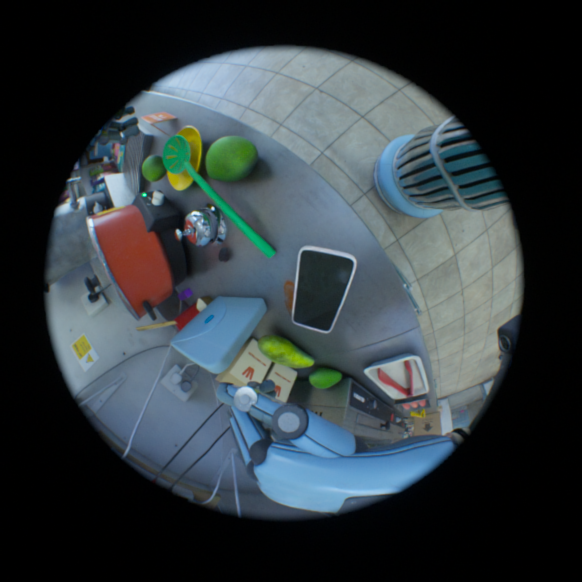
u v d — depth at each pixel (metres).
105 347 0.192
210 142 0.129
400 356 0.198
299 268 0.186
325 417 0.231
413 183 0.322
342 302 0.185
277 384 0.324
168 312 0.397
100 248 0.094
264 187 0.151
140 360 0.266
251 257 0.220
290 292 0.227
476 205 0.113
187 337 0.195
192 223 0.167
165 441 0.161
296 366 0.279
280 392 0.314
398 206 0.498
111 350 0.205
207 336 0.191
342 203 0.131
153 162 0.131
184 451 0.173
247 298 0.272
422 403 0.239
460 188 0.135
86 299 0.174
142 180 0.207
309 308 0.217
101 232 0.095
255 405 0.069
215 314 0.243
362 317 0.198
